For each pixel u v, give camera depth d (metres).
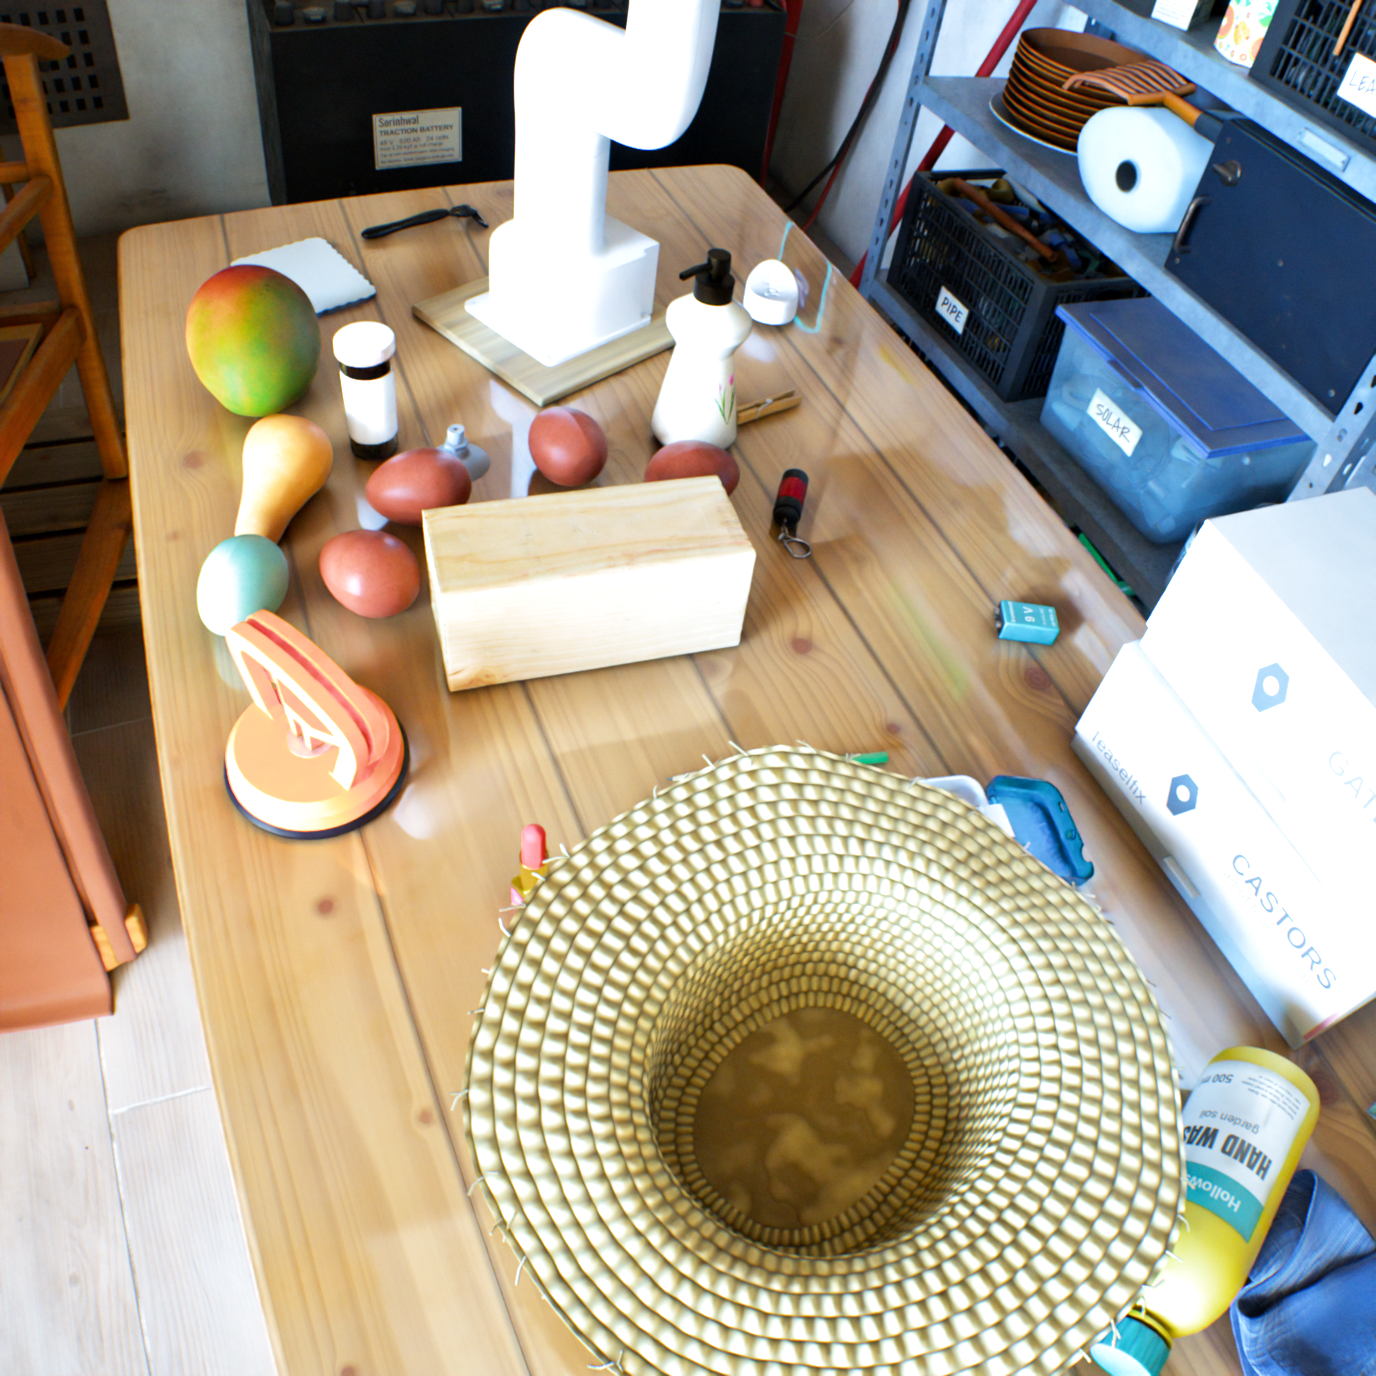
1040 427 1.744
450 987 0.594
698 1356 0.413
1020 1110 0.504
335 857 0.635
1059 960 0.551
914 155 2.405
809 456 0.943
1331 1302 0.520
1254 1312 0.517
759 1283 0.433
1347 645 0.556
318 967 0.589
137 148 2.335
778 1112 0.570
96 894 1.234
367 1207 0.510
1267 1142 0.522
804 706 0.760
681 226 1.187
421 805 0.667
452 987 0.594
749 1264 0.440
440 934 0.613
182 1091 1.235
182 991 1.317
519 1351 0.477
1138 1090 0.505
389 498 0.785
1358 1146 0.594
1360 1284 0.526
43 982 1.259
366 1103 0.544
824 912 0.584
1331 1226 0.541
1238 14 1.181
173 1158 1.182
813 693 0.769
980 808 0.691
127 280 0.998
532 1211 0.441
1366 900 0.553
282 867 0.625
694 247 1.159
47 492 1.524
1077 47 1.632
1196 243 1.309
